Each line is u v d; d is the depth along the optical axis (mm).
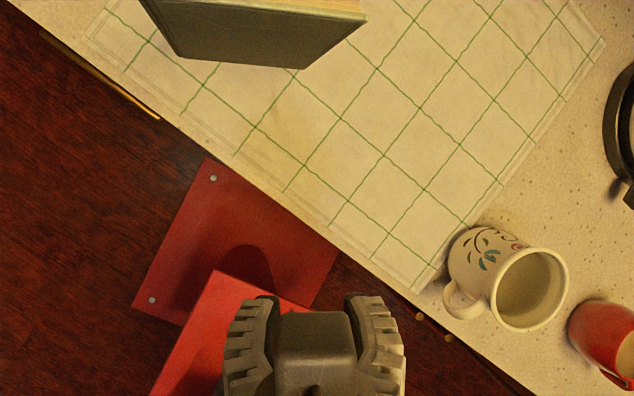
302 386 115
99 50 397
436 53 461
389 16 444
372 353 173
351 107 455
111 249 1300
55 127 1206
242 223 1350
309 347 116
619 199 550
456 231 507
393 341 180
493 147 496
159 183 1292
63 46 472
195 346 675
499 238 455
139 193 1286
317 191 464
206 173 1300
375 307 210
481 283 437
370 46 446
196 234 1328
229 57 388
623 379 492
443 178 491
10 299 1265
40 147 1207
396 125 468
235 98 430
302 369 114
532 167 513
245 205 1341
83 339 1333
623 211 555
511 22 472
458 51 466
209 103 426
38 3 378
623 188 548
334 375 114
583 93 509
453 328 533
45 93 1183
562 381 589
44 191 1231
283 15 236
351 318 207
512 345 556
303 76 438
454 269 482
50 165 1222
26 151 1201
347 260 1461
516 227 524
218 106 428
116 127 1240
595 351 509
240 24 262
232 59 398
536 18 478
